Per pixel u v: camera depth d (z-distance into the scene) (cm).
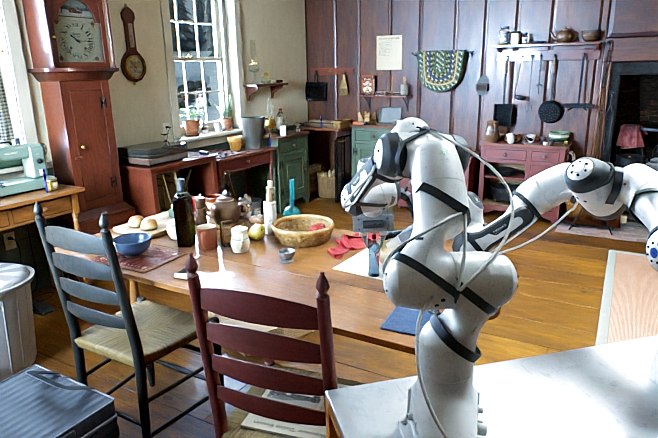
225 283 178.6
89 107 352.4
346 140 610.3
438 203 100.7
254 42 535.0
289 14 582.3
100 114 360.4
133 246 199.3
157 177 398.8
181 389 245.7
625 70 464.8
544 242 440.7
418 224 102.0
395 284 96.1
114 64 360.8
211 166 436.1
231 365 134.7
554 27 484.7
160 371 260.7
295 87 610.0
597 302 327.8
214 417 146.9
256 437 146.4
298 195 567.0
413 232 102.6
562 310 318.0
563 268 383.8
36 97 345.4
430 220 100.1
